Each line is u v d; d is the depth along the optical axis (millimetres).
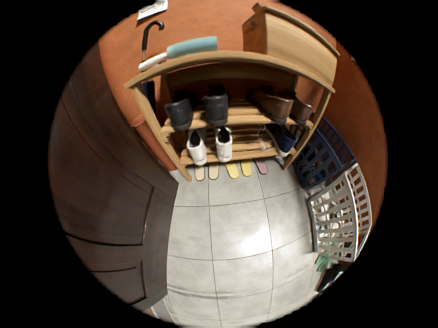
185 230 431
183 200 537
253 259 304
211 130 572
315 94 336
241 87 399
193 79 330
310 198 439
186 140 539
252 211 471
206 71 305
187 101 252
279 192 511
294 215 407
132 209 223
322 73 87
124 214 183
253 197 517
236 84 386
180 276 243
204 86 389
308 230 320
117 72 155
